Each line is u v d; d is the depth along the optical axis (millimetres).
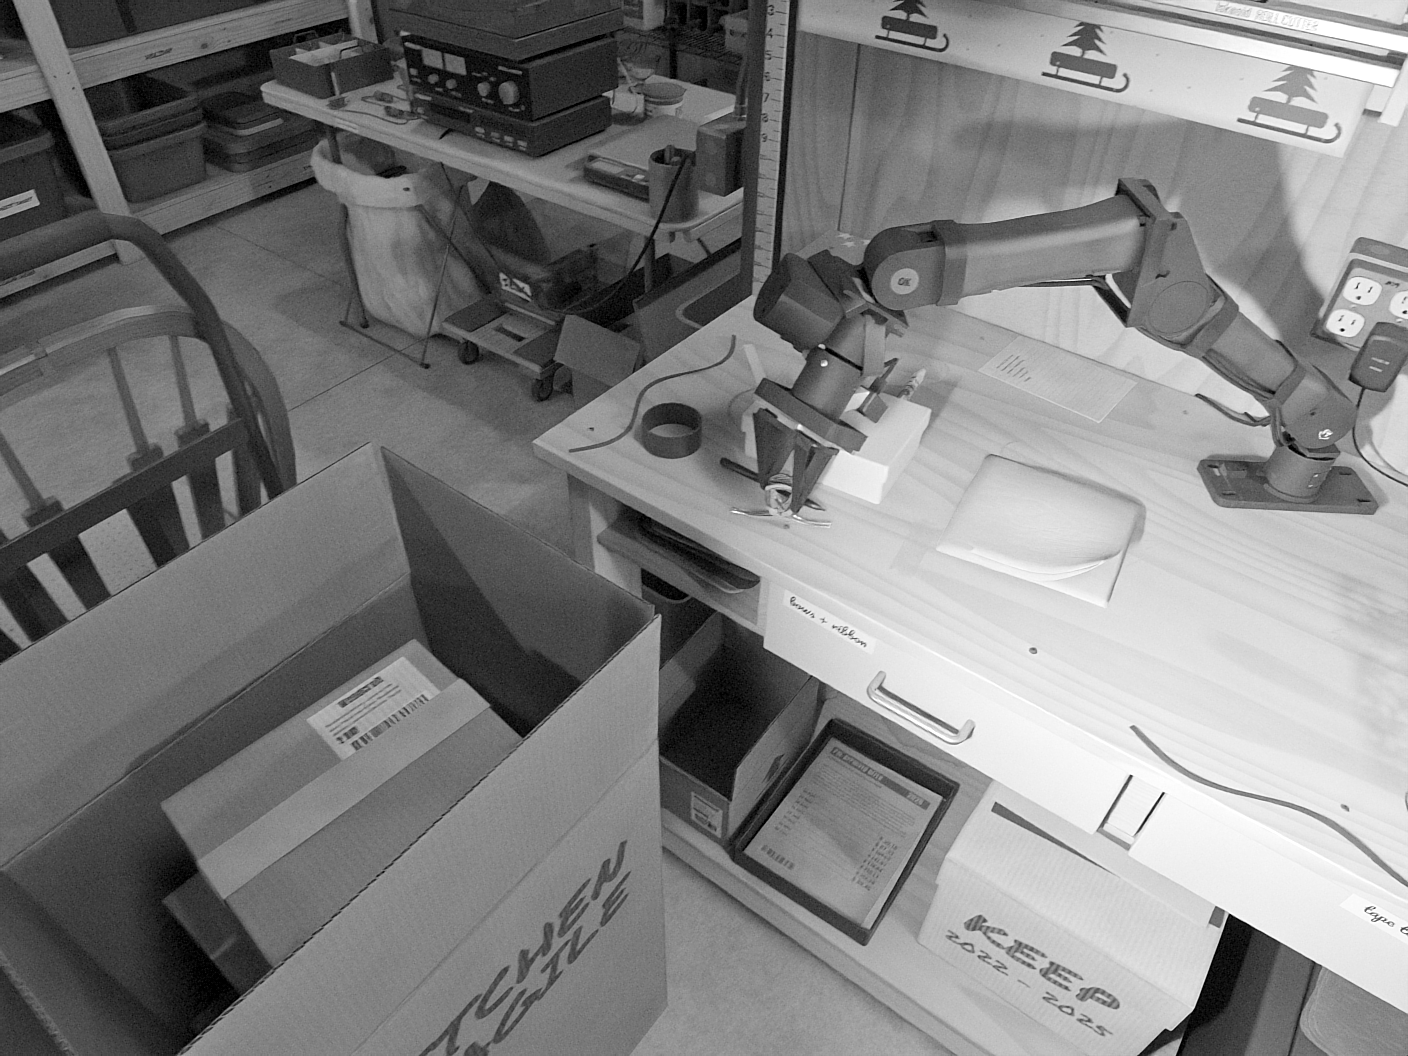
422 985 788
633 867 1079
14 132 3037
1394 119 770
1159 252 797
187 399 1187
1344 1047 1011
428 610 1170
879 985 1399
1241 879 805
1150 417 1152
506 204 3010
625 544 1181
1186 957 1125
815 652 1009
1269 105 847
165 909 1045
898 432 1025
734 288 2055
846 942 1408
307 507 975
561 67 2075
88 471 2455
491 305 2811
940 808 1574
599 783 900
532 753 750
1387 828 736
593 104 2202
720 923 1588
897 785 1595
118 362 1073
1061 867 1213
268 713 1051
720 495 1030
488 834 754
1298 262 1033
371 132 2334
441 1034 860
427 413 2663
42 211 3107
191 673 941
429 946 762
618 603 877
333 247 3428
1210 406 1173
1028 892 1188
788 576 941
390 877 658
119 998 912
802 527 994
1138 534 993
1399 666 861
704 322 2014
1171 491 1047
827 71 1260
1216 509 1025
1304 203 997
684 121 2217
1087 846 1225
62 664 822
